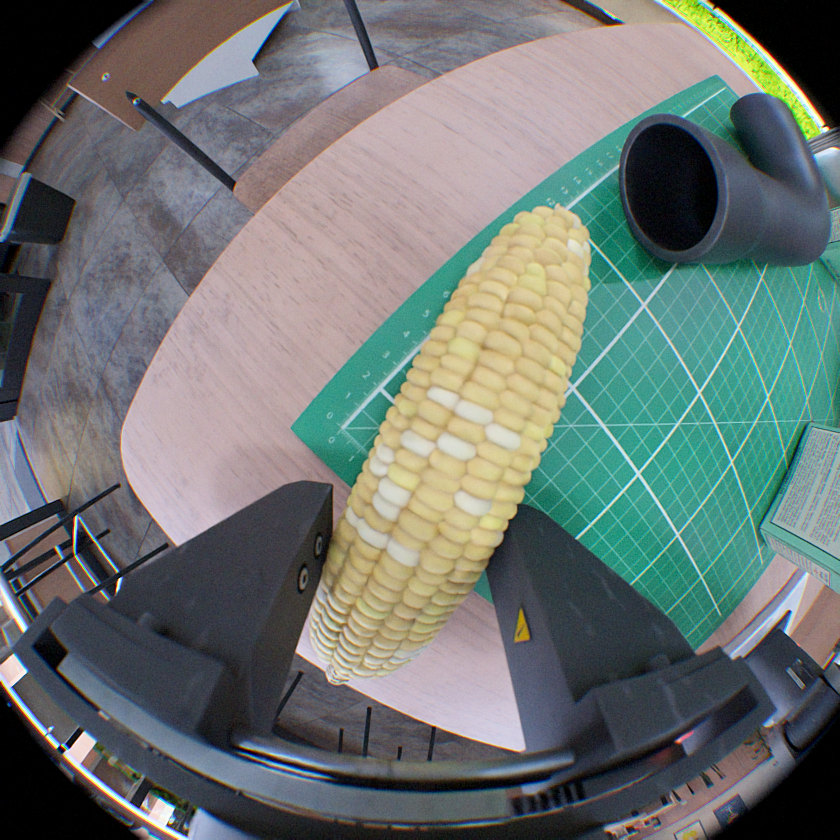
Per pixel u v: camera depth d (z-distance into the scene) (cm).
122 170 70.6
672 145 6.9
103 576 97.0
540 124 9.8
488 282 7.4
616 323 10.9
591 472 11.8
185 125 69.3
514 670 6.1
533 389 7.1
